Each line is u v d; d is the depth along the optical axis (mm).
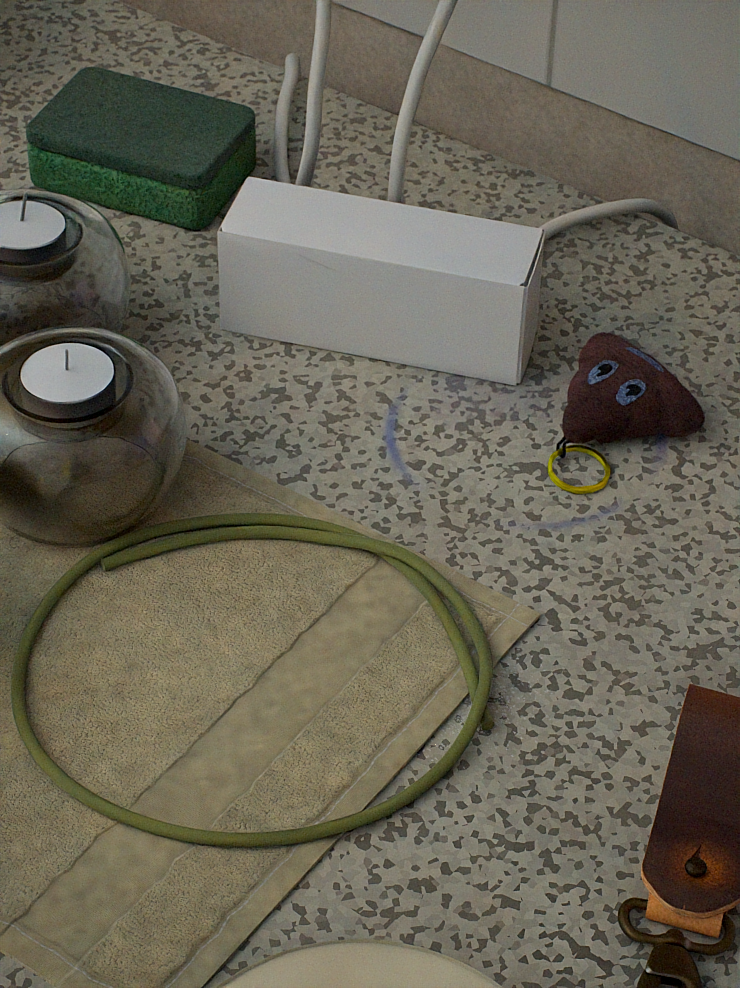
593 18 1131
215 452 973
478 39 1183
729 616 909
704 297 1057
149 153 1076
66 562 920
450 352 1005
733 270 1072
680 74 1119
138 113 1100
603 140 1177
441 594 911
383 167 1127
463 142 1145
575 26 1141
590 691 878
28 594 907
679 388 973
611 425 968
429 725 861
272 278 1004
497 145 1222
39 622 890
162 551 923
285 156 1121
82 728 857
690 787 827
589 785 845
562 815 834
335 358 1020
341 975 763
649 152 1163
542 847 823
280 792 837
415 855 820
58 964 780
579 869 816
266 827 825
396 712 865
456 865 817
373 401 999
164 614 901
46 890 803
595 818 833
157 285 1056
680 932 789
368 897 806
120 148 1079
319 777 842
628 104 1149
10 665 879
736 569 928
